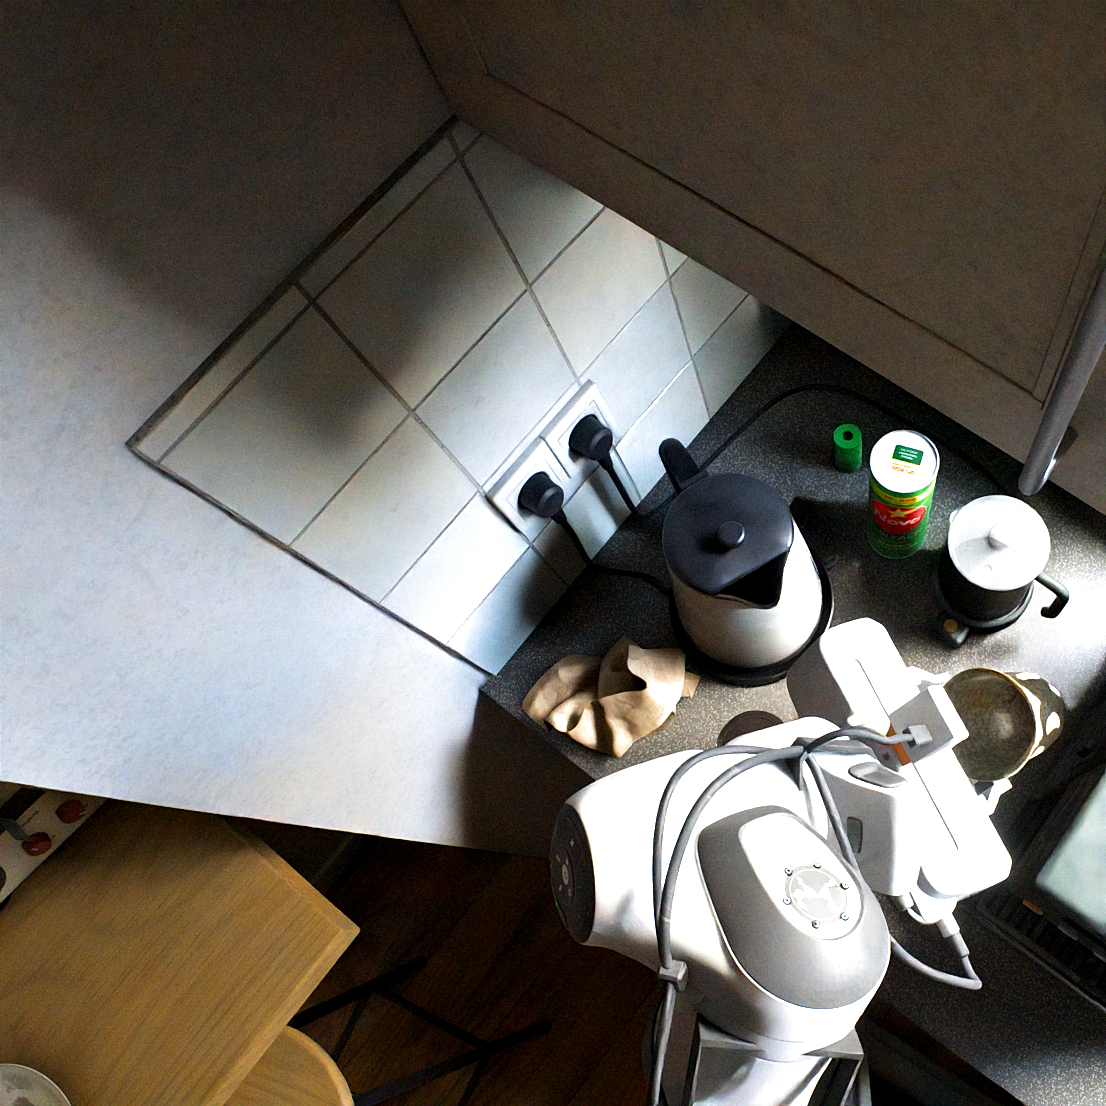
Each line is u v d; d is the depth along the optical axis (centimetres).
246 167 44.9
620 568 102.9
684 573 79.3
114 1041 88.5
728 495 80.9
